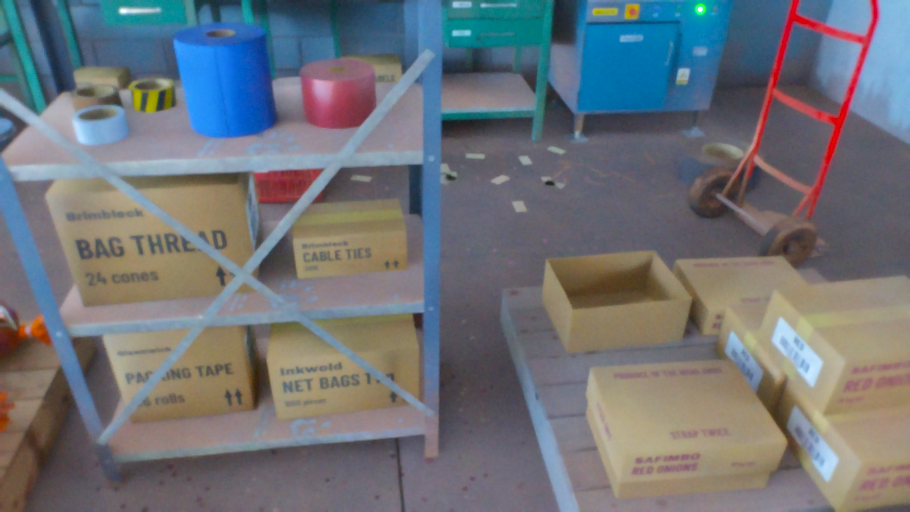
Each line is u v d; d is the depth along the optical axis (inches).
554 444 72.94
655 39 143.66
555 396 77.98
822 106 176.75
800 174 142.01
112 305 64.32
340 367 72.63
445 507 71.75
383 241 67.87
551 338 86.68
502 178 137.60
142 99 62.50
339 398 74.98
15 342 80.67
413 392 76.44
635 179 138.49
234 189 60.27
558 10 158.01
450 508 71.66
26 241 56.50
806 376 68.02
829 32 98.91
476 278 107.57
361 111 60.66
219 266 64.15
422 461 76.82
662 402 67.86
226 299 62.19
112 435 69.03
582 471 69.02
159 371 65.52
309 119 61.31
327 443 78.74
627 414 66.40
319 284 67.86
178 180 60.34
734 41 180.83
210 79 55.68
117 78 143.12
